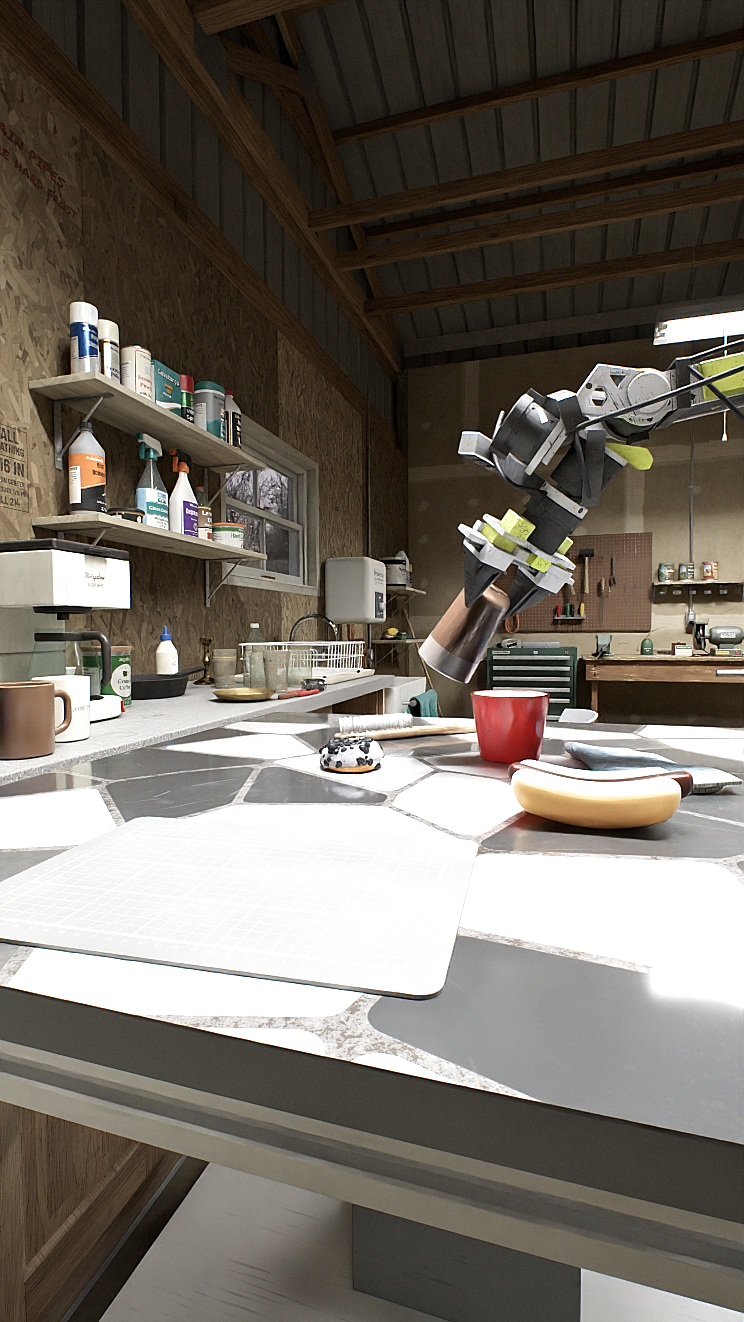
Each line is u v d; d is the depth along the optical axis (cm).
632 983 29.8
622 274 379.3
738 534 450.7
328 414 347.4
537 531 71.3
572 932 34.9
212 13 230.9
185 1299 80.0
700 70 328.6
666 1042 25.5
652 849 48.1
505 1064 24.3
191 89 239.2
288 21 309.5
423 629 521.4
